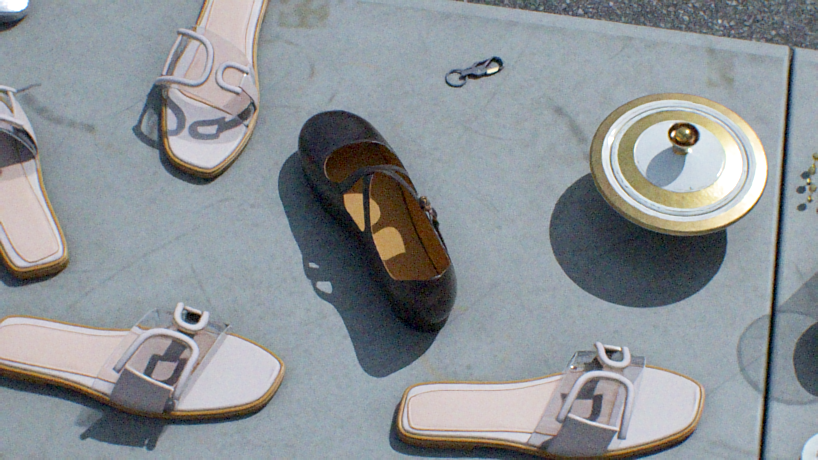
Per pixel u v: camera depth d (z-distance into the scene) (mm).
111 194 1829
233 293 1766
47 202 1807
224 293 1766
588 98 1903
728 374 1722
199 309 1756
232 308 1757
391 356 1729
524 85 1912
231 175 1844
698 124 1802
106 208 1820
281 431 1684
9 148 1846
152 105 1893
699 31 2951
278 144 1866
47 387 1706
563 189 1838
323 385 1711
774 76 1923
